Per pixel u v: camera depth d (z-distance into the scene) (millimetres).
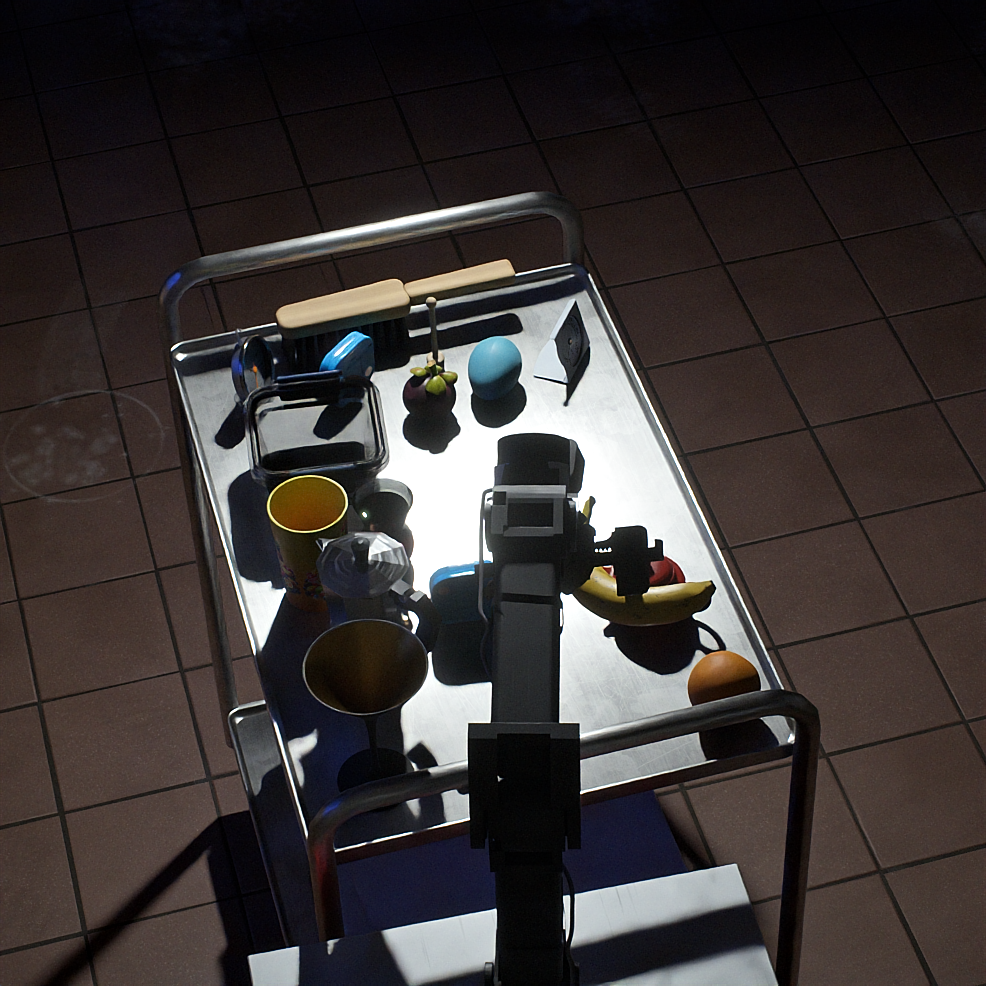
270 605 2695
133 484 4023
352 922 2941
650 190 4489
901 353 4177
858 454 4020
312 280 4347
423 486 2810
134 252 4413
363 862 3002
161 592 3862
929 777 3573
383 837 2481
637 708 2583
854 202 4447
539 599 2064
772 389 4128
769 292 4291
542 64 4754
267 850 3269
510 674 2020
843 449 4028
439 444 2855
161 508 3984
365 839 2480
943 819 3522
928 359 4165
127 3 4931
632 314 4264
